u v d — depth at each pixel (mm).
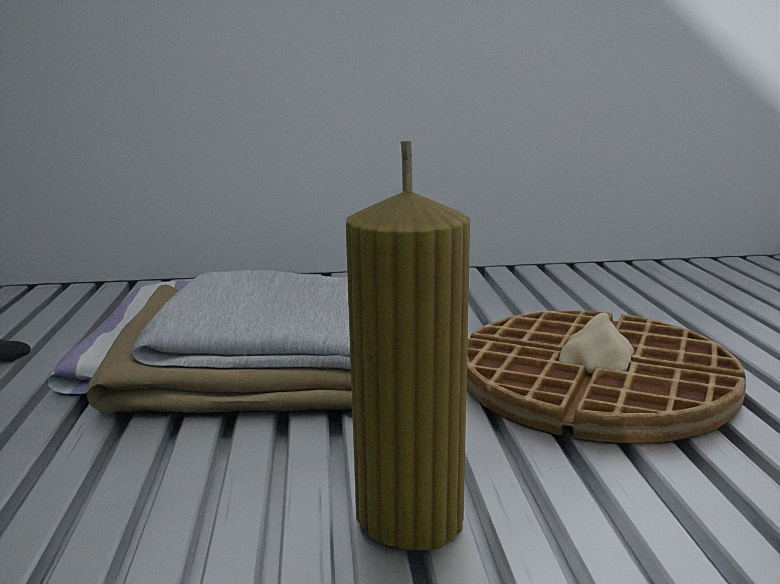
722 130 729
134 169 679
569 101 704
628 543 331
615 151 723
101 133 667
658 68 704
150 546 316
